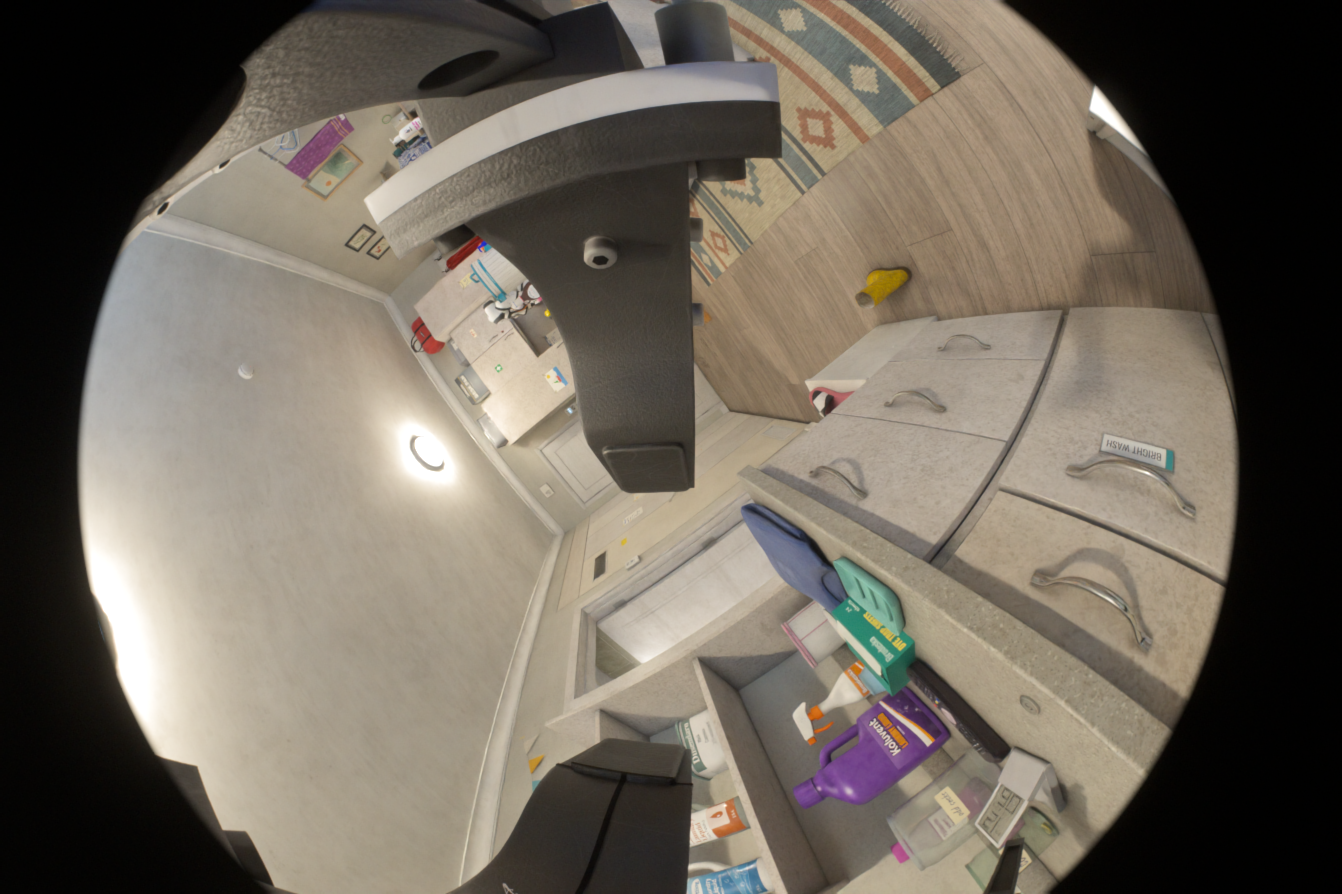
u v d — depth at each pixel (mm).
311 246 1265
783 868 220
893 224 640
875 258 806
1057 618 105
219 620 287
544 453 3580
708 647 799
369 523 1363
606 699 799
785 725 670
